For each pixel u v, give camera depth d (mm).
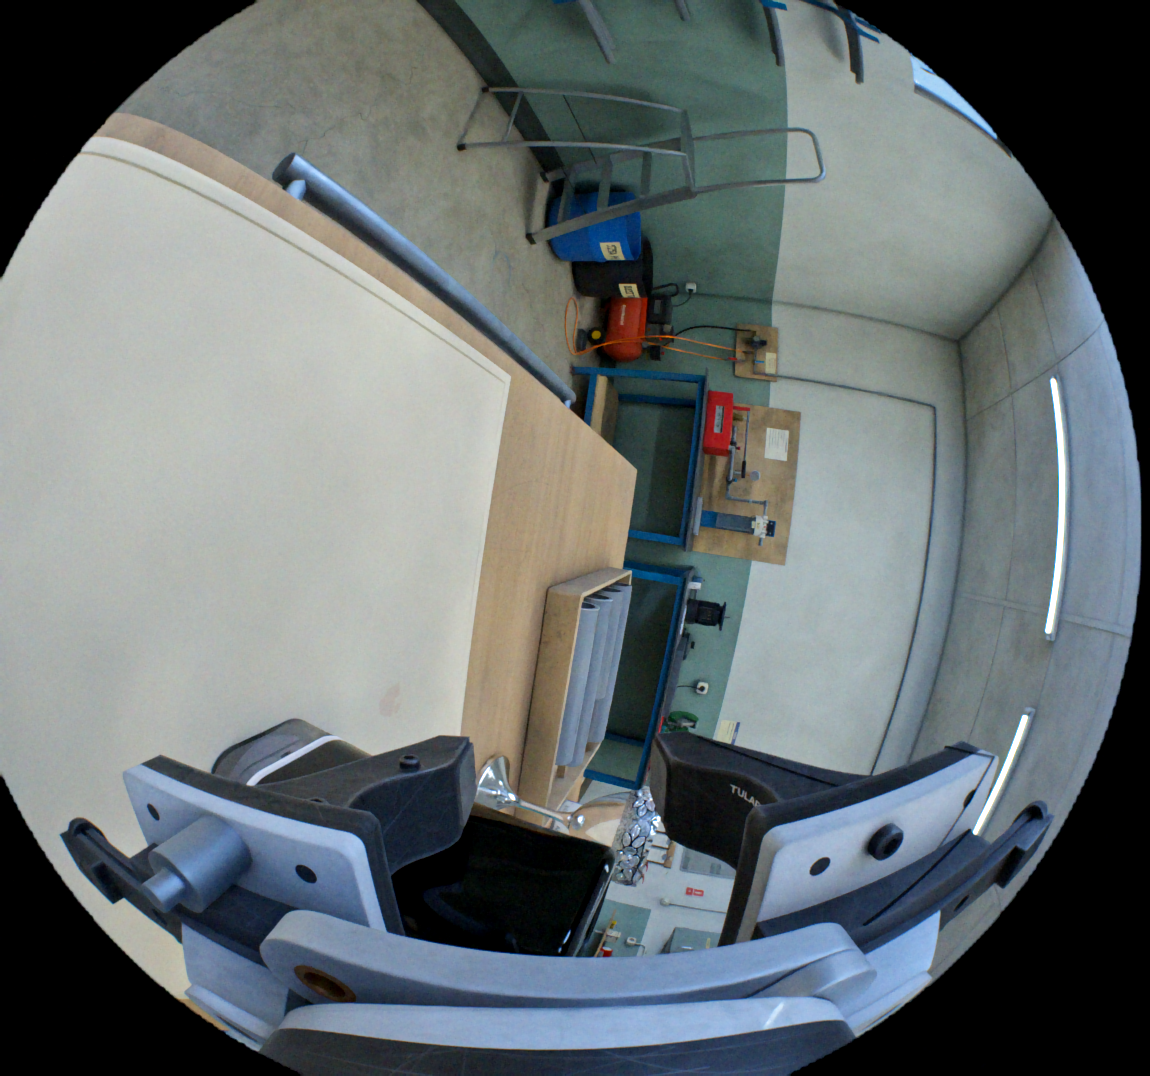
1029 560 1381
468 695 275
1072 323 729
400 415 180
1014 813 838
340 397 148
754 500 2719
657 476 3039
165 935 62
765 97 1072
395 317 165
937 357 2307
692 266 2608
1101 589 668
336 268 131
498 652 308
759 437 2801
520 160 1687
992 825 982
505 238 1732
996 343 1663
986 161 605
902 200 1295
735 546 2839
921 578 2362
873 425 2517
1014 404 1545
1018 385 1466
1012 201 692
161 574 93
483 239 1587
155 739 88
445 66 1045
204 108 436
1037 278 957
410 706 214
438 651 234
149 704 88
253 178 89
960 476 2257
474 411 233
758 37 739
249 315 106
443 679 241
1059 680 891
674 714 2681
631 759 3011
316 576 150
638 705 3017
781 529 2736
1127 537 439
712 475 2907
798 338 2706
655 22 822
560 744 391
